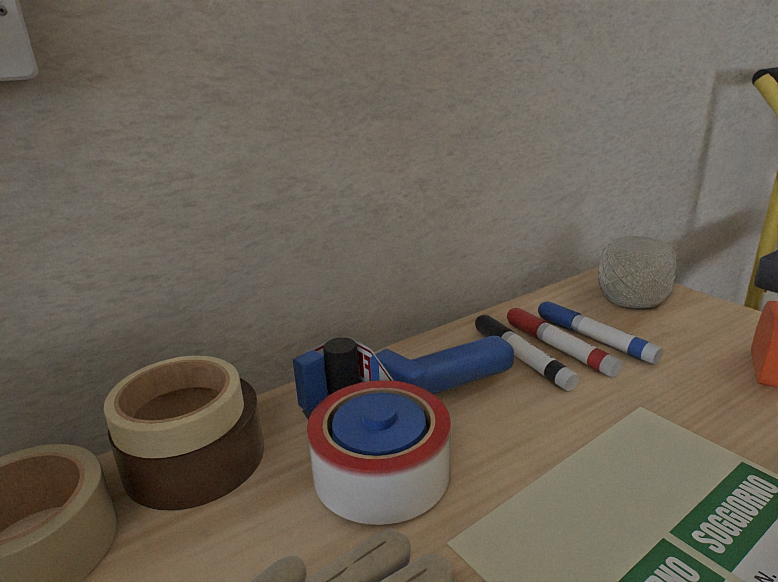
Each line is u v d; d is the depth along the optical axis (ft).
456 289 2.234
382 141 1.817
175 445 1.247
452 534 1.224
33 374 1.450
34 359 1.440
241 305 1.722
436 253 2.110
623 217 2.730
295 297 1.822
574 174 2.416
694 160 2.927
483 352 1.660
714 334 1.964
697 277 3.375
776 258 2.713
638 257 2.076
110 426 1.271
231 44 1.462
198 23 1.403
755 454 1.412
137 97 1.379
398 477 1.187
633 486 1.325
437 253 2.113
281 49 1.539
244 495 1.354
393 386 1.455
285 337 1.850
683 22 2.501
